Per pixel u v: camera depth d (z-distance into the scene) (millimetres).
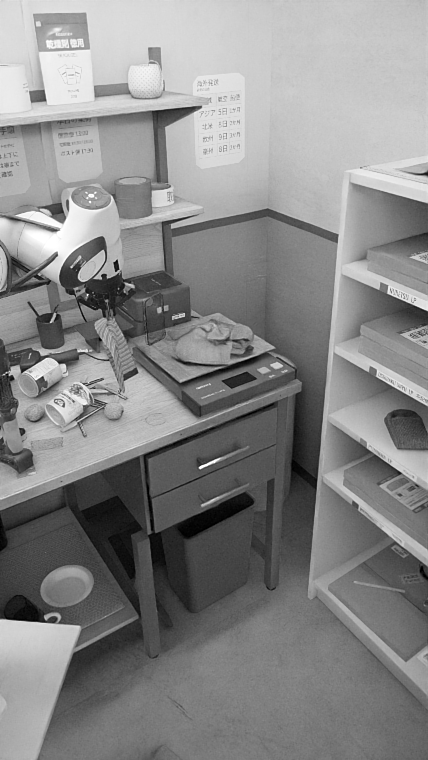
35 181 1865
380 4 1697
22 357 1795
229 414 1660
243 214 2347
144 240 2122
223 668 1973
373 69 1781
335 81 1916
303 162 2149
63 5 1704
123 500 1857
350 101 1889
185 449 1658
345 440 1888
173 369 1697
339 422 1749
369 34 1757
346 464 1943
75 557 2170
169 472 1662
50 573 2069
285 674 1951
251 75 2115
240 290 2500
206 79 2029
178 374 1673
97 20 1769
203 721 1827
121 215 1833
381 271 1471
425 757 1727
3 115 1503
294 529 2495
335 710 1848
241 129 2182
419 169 1436
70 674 1966
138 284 1992
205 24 1950
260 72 2130
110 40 1812
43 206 1856
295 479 2760
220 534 2014
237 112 2145
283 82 2115
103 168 1965
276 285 2501
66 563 2147
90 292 1259
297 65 2034
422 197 1280
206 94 2052
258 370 1734
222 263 2391
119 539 2458
